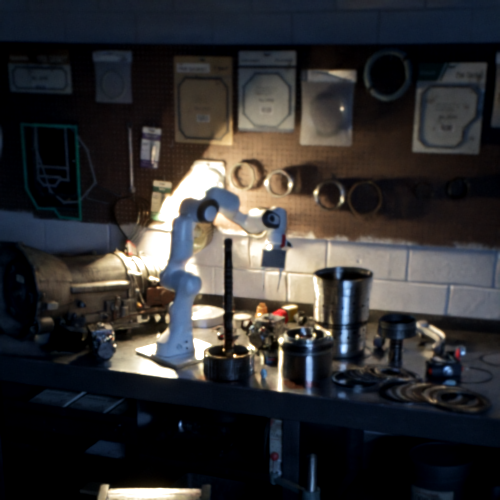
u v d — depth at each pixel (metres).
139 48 5.986
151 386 5.411
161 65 5.968
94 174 6.336
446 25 5.389
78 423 5.701
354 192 5.788
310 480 3.422
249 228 5.708
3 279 5.874
